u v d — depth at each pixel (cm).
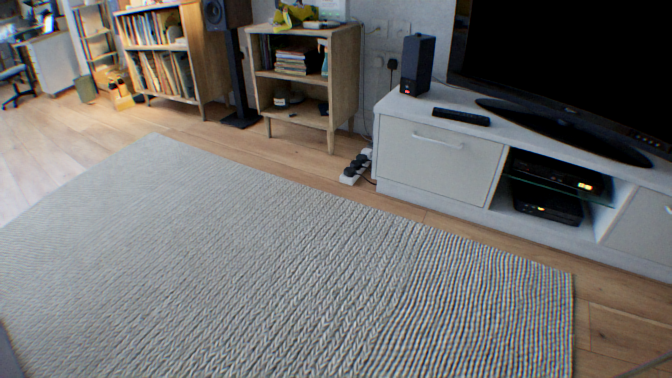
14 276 83.1
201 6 152.7
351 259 100.5
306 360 72.3
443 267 97.1
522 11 83.2
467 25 97.4
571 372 63.2
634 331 69.3
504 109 103.6
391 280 93.4
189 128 183.8
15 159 159.5
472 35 98.3
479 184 103.2
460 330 77.8
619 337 69.0
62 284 84.0
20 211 115.1
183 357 70.4
